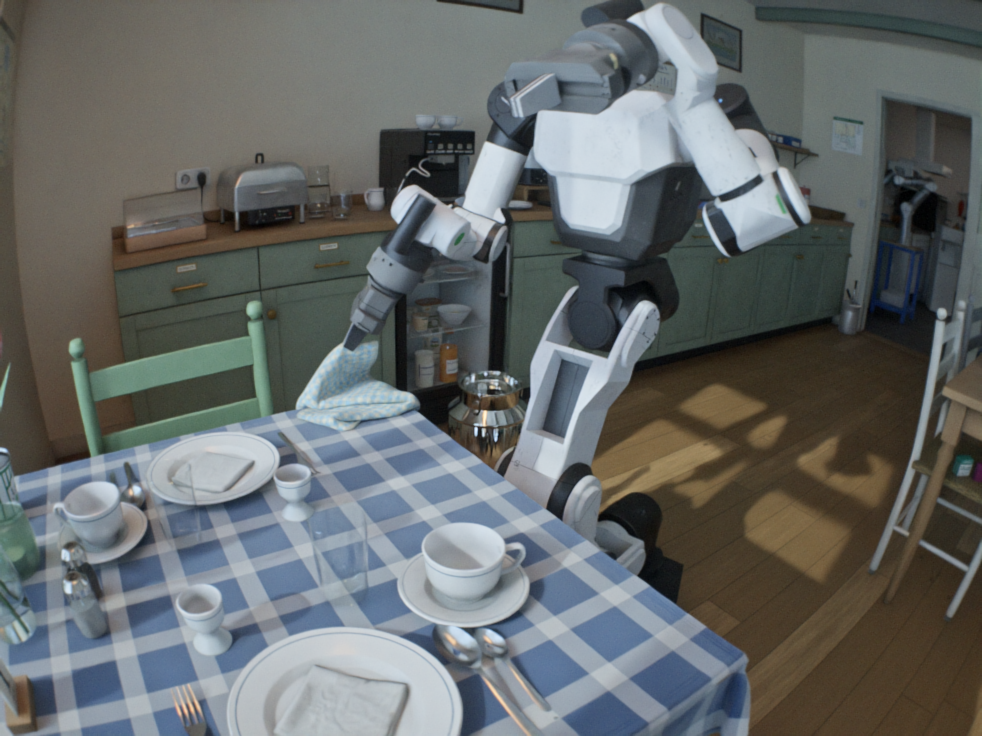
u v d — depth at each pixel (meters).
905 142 5.990
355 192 2.698
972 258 3.436
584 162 0.995
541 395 1.169
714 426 2.837
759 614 1.664
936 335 1.474
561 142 1.008
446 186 2.548
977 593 1.612
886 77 3.647
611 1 0.609
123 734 0.428
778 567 1.867
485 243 1.195
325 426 1.028
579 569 0.717
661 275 1.180
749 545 1.986
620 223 1.014
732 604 1.714
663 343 3.367
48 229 1.931
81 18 1.633
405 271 0.981
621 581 0.696
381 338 2.395
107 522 0.651
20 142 1.704
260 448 0.917
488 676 0.548
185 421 1.055
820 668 1.432
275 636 0.587
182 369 1.027
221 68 2.112
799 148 4.272
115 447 0.978
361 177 2.685
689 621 0.630
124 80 1.884
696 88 0.617
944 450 1.421
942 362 1.573
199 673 0.522
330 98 2.447
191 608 0.555
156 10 1.822
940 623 1.514
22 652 0.479
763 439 2.726
